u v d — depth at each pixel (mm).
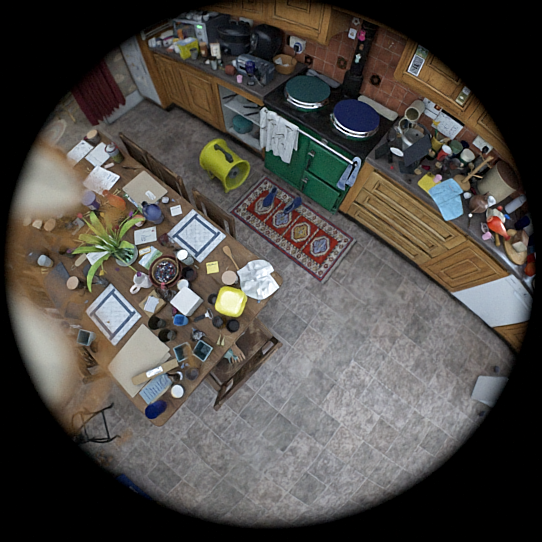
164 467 1761
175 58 2073
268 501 1694
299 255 2372
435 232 1756
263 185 2622
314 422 1912
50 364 141
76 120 2995
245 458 1812
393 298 2256
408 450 1823
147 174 1761
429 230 1783
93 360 1395
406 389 1995
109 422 1857
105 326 1408
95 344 1343
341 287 2282
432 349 2105
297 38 1803
